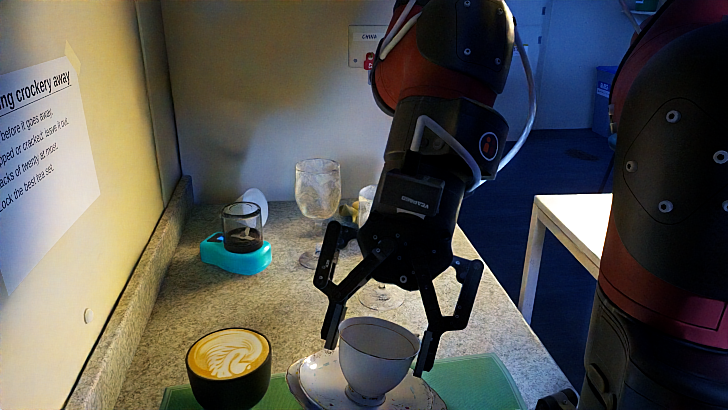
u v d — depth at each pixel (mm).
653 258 218
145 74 795
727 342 216
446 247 444
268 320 695
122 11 700
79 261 527
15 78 409
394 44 527
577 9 4770
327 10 951
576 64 4969
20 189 410
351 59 976
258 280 787
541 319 2246
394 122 466
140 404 555
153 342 650
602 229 965
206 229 943
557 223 1010
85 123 546
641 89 226
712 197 197
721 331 215
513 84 4487
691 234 204
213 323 687
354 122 1038
